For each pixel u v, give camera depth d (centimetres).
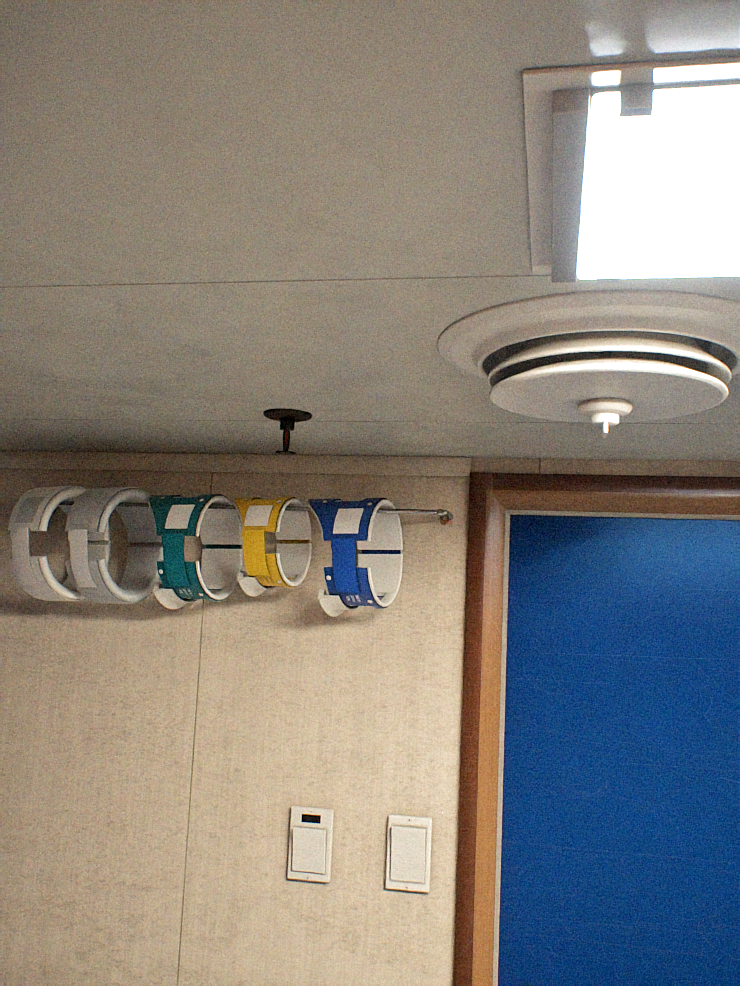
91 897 171.8
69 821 174.6
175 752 172.7
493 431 146.6
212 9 47.2
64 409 145.1
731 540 161.2
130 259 81.5
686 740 158.1
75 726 176.9
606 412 98.0
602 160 57.1
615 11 45.9
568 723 161.9
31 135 60.7
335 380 119.7
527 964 157.8
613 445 153.3
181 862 169.7
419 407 132.6
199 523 159.0
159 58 51.6
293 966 163.7
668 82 50.9
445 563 168.5
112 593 163.3
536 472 167.8
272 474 176.7
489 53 49.8
